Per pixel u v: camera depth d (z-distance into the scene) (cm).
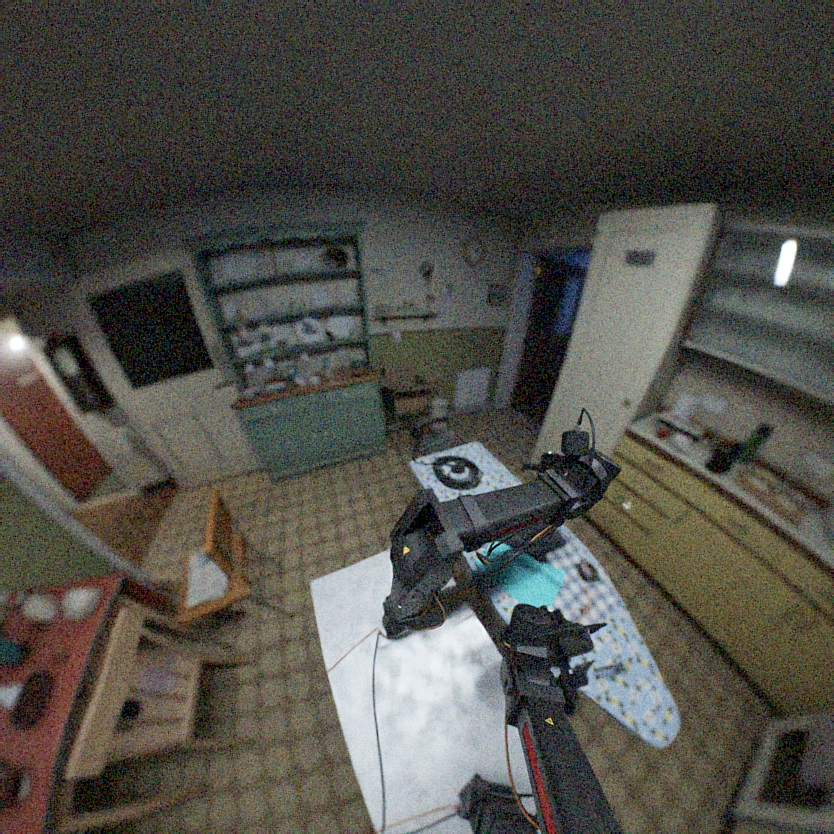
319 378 181.5
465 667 39.0
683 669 66.1
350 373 189.0
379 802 19.8
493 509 25.1
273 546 144.1
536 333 258.3
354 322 182.8
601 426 130.6
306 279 151.7
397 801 20.0
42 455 112.3
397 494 187.8
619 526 125.6
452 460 90.6
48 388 122.5
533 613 30.6
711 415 94.9
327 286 160.9
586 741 55.7
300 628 102.8
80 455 158.0
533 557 54.7
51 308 72.4
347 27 23.2
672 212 59.0
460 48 30.8
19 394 91.0
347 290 168.0
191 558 86.0
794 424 54.3
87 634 33.7
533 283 220.0
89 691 25.4
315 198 123.3
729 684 50.9
